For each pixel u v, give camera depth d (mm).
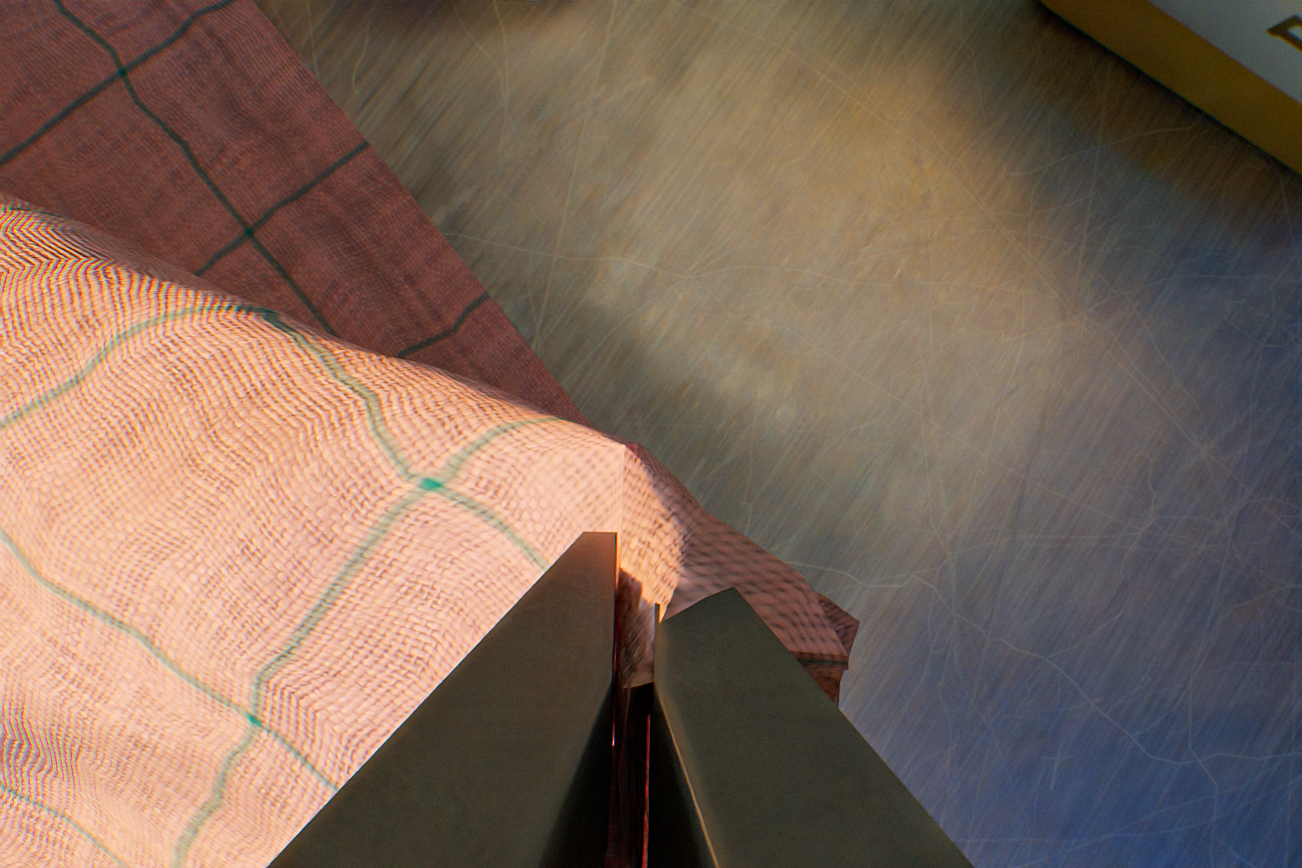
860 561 378
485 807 99
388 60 360
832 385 380
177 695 155
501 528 132
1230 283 410
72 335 157
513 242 364
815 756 104
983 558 386
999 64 399
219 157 347
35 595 158
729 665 111
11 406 158
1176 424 403
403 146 359
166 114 345
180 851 168
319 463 139
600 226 369
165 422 149
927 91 393
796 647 119
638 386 368
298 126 352
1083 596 392
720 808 100
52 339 157
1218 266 410
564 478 127
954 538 385
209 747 157
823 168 385
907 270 388
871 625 377
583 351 366
